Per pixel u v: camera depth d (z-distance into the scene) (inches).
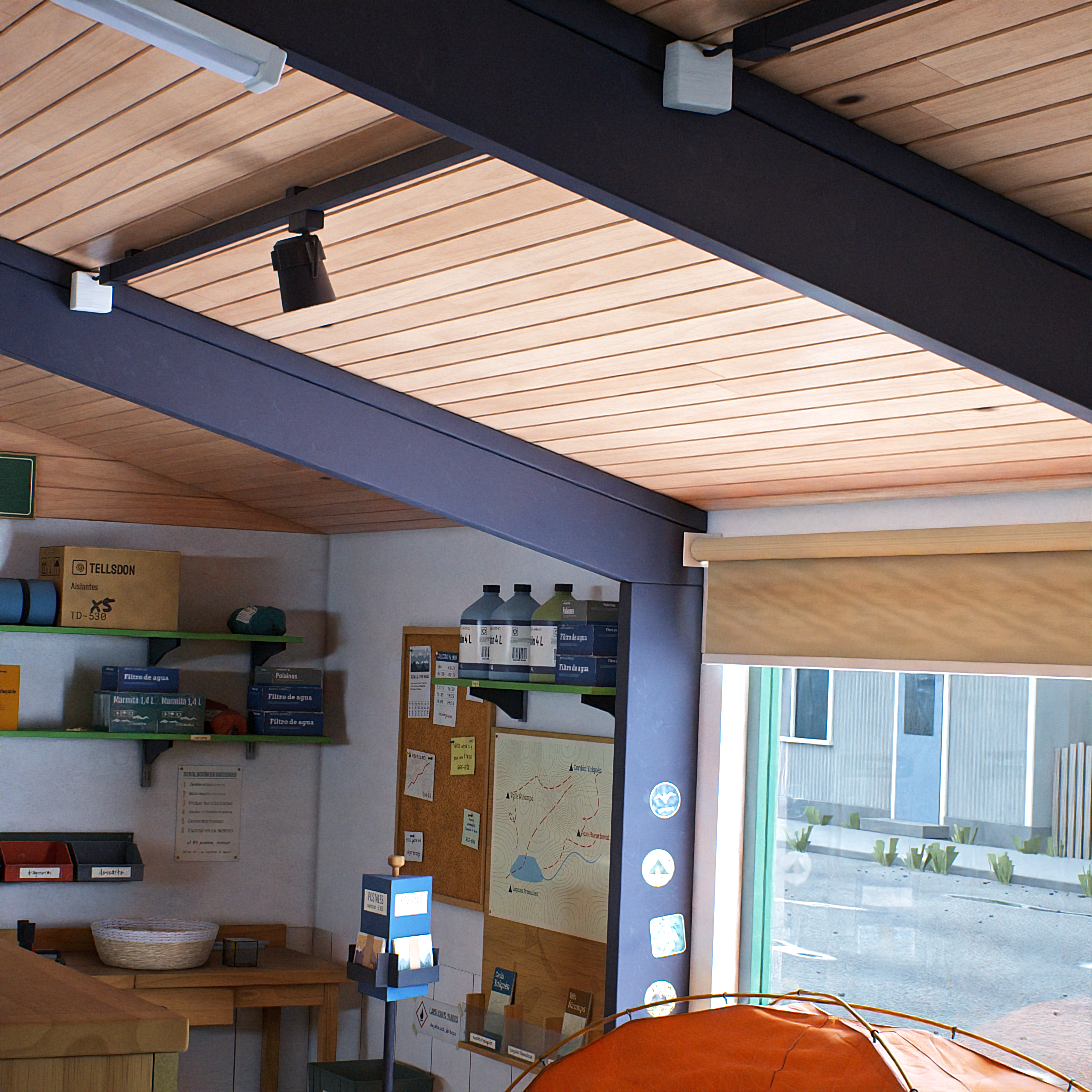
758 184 126.49
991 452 187.08
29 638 299.35
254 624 301.53
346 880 307.48
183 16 112.35
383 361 213.10
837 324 165.54
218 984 286.45
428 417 224.05
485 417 223.82
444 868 282.52
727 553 228.97
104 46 150.47
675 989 235.30
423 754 288.68
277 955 304.36
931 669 203.39
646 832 234.12
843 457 201.56
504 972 267.14
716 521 236.19
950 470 196.01
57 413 284.17
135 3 111.32
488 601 265.79
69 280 208.79
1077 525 186.38
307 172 164.75
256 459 277.92
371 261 182.69
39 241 204.46
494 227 165.40
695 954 235.48
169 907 306.94
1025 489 195.37
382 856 298.54
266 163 165.25
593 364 194.13
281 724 303.29
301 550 315.93
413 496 223.53
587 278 171.14
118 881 303.49
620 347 186.82
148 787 305.97
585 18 121.66
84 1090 69.64
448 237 170.68
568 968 255.51
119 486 304.92
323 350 215.30
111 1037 69.79
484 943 272.34
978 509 201.21
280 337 215.15
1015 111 121.90
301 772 315.40
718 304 168.63
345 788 309.17
